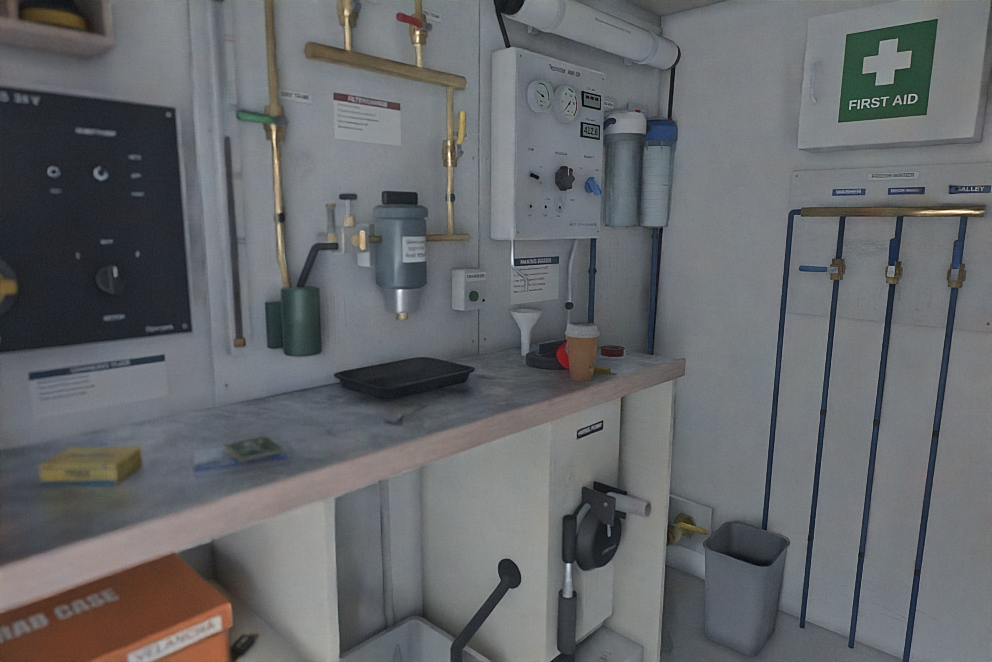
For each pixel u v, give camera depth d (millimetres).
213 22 1104
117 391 1096
